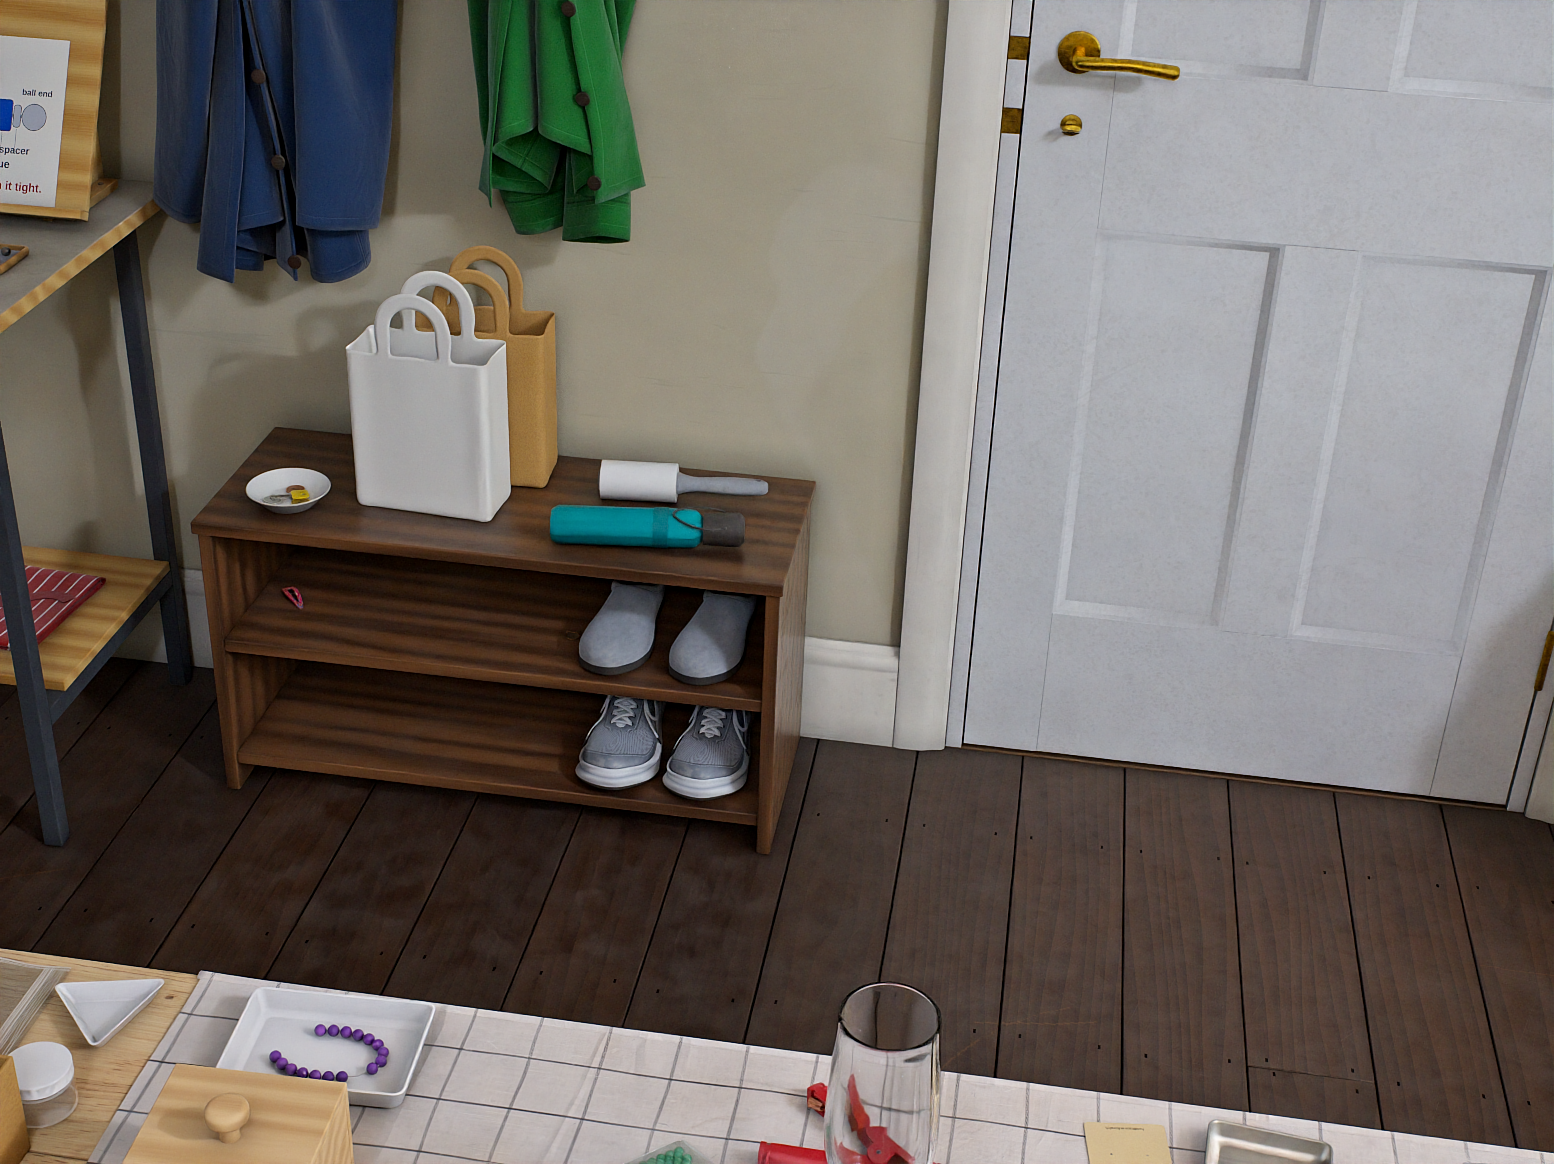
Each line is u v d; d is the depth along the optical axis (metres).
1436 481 2.667
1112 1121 1.263
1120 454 2.719
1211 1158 1.231
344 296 2.769
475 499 2.615
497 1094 1.265
